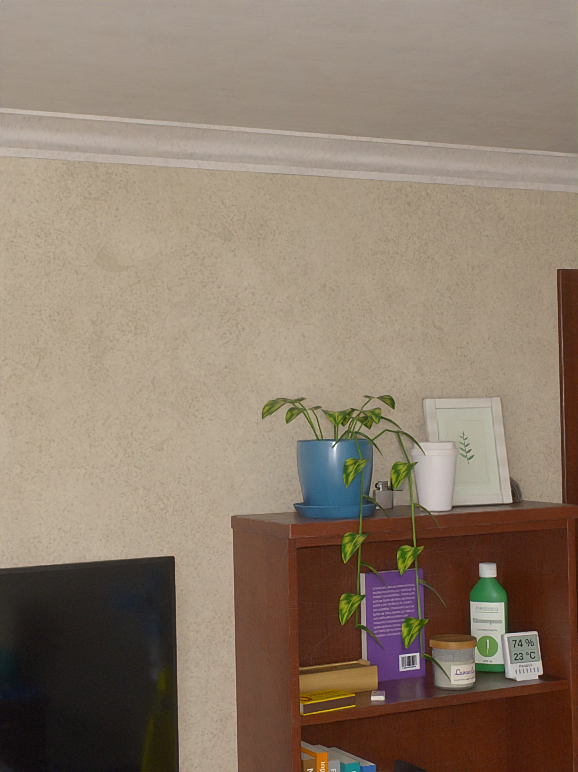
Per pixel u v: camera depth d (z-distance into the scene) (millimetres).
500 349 2880
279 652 2429
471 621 2782
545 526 2650
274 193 2648
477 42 1985
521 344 2905
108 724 2409
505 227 2893
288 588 2396
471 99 2360
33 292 2427
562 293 2939
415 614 2735
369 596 2686
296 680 2399
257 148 2603
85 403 2466
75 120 2418
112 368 2491
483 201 2869
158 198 2539
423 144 2735
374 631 2689
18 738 2336
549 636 2727
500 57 2075
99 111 2391
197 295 2570
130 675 2430
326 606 2671
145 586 2446
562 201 2962
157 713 2451
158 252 2536
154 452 2524
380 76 2179
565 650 2684
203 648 2560
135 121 2458
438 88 2271
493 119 2532
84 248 2472
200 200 2577
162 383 2534
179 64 2075
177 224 2555
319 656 2661
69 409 2453
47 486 2431
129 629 2431
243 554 2552
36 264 2431
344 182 2718
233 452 2597
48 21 1831
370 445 2525
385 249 2758
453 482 2589
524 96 2346
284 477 2644
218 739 2570
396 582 2716
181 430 2549
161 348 2535
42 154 2433
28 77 2136
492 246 2877
